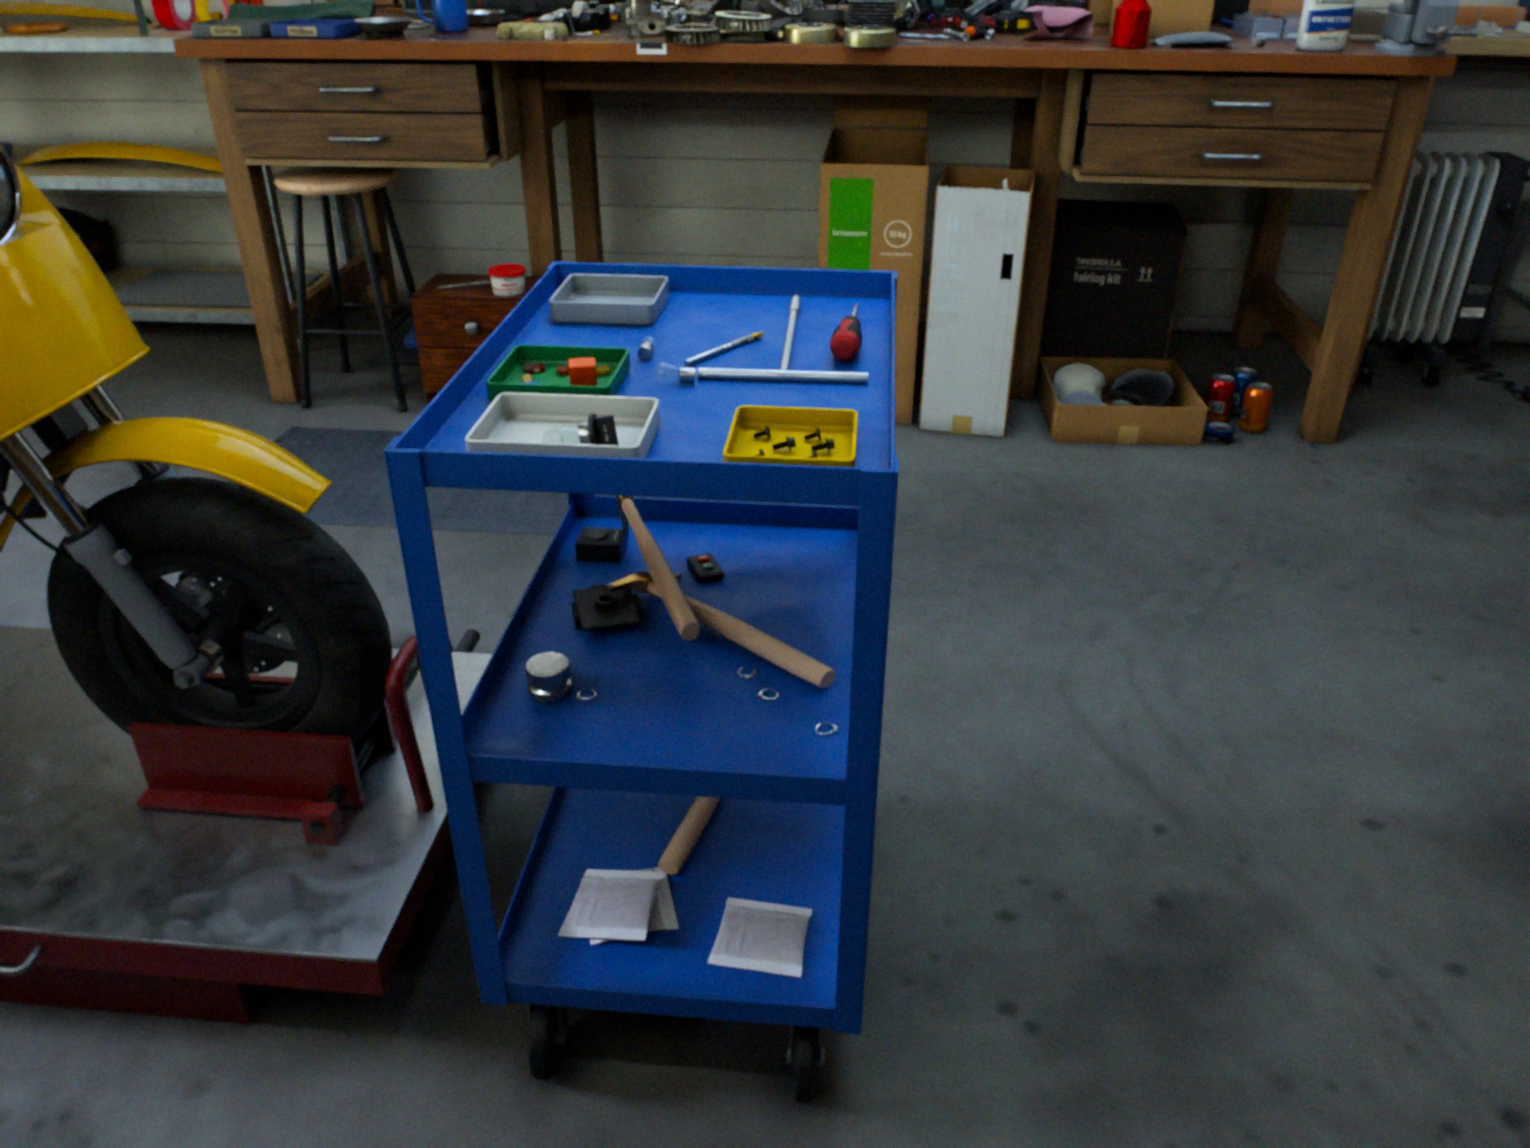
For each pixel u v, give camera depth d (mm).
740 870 1475
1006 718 1964
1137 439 2911
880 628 1006
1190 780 1828
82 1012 1447
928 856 1686
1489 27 2828
